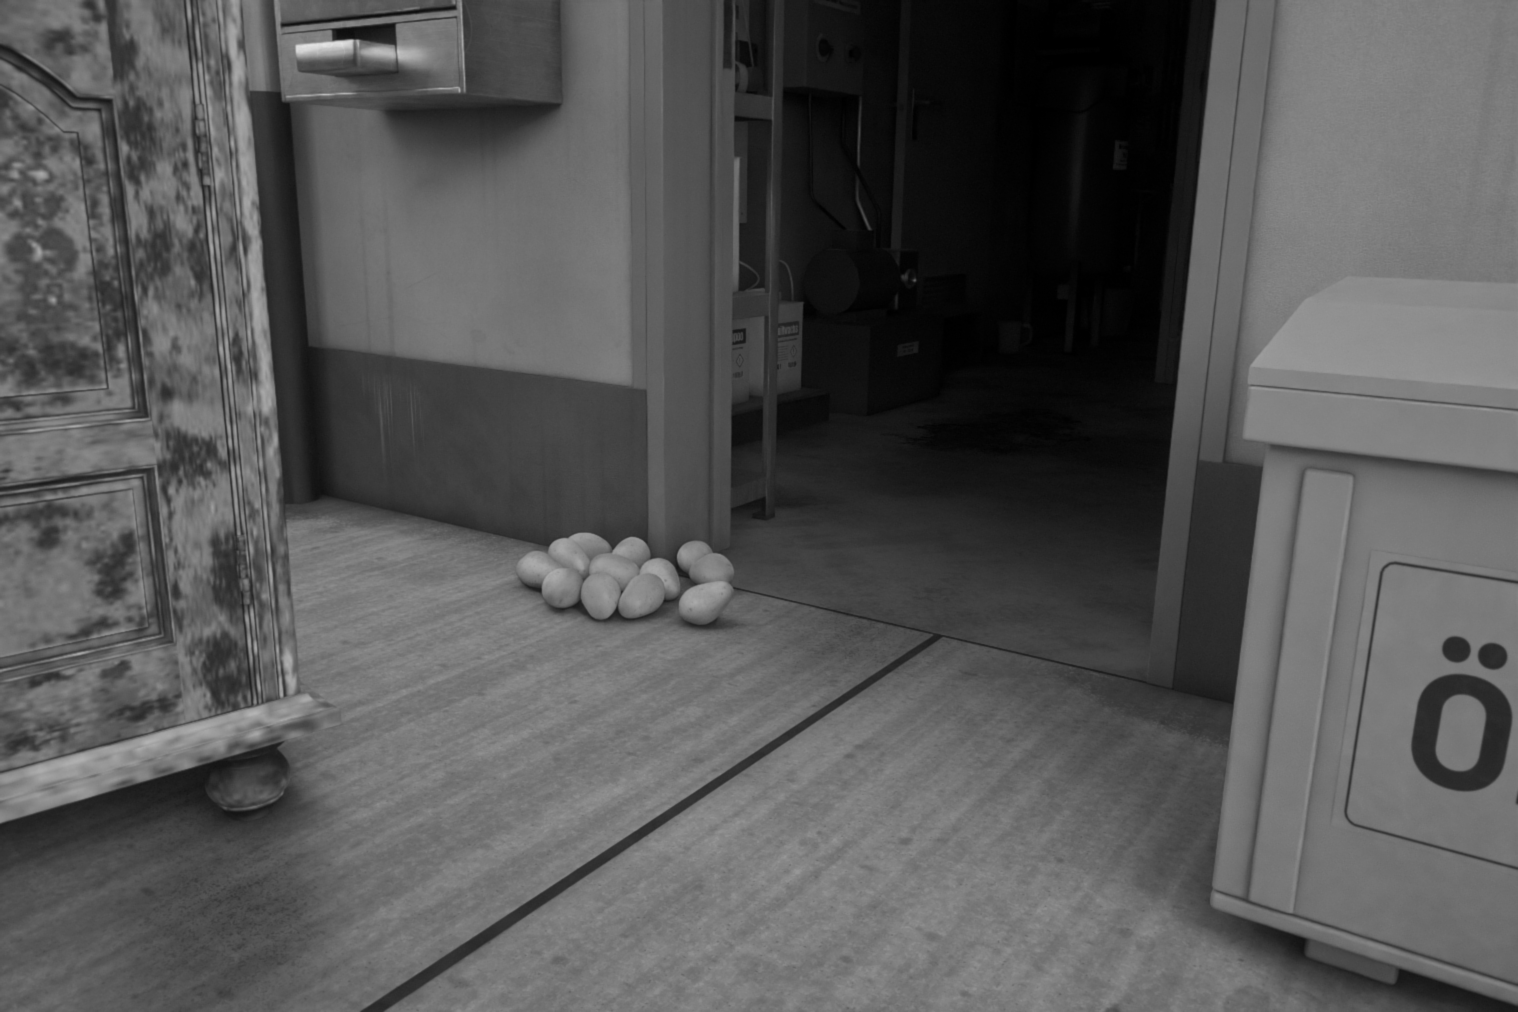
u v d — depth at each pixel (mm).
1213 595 1704
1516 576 955
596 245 2221
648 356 2192
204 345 1200
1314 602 1037
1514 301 1161
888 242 4792
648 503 2262
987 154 4998
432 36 2019
